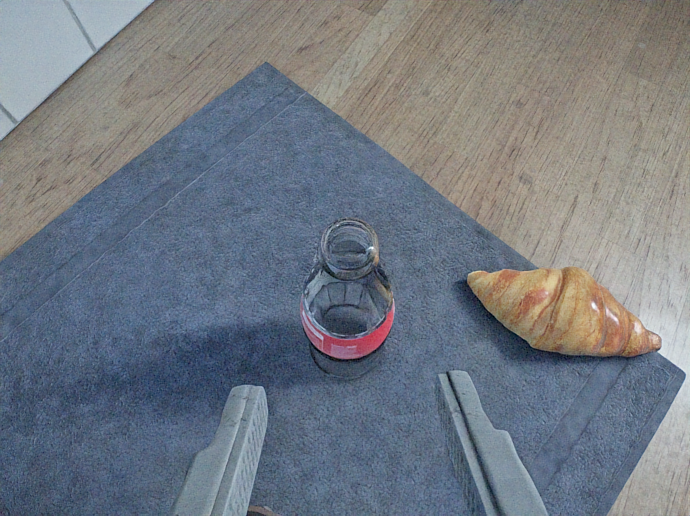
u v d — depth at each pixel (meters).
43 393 0.328
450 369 0.336
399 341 0.344
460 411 0.144
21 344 0.342
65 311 0.352
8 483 0.305
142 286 0.360
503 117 0.430
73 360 0.338
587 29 0.475
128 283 0.361
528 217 0.389
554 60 0.458
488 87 0.444
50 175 0.404
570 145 0.418
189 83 0.445
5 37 0.376
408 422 0.322
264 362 0.338
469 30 0.473
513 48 0.464
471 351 0.341
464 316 0.351
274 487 0.306
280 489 0.305
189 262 0.368
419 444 0.316
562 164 0.410
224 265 0.367
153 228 0.380
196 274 0.364
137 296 0.357
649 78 0.450
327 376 0.334
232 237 0.377
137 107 0.434
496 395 0.329
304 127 0.419
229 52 0.460
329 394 0.329
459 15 0.482
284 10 0.484
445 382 0.159
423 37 0.469
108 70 0.452
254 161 0.405
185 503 0.116
